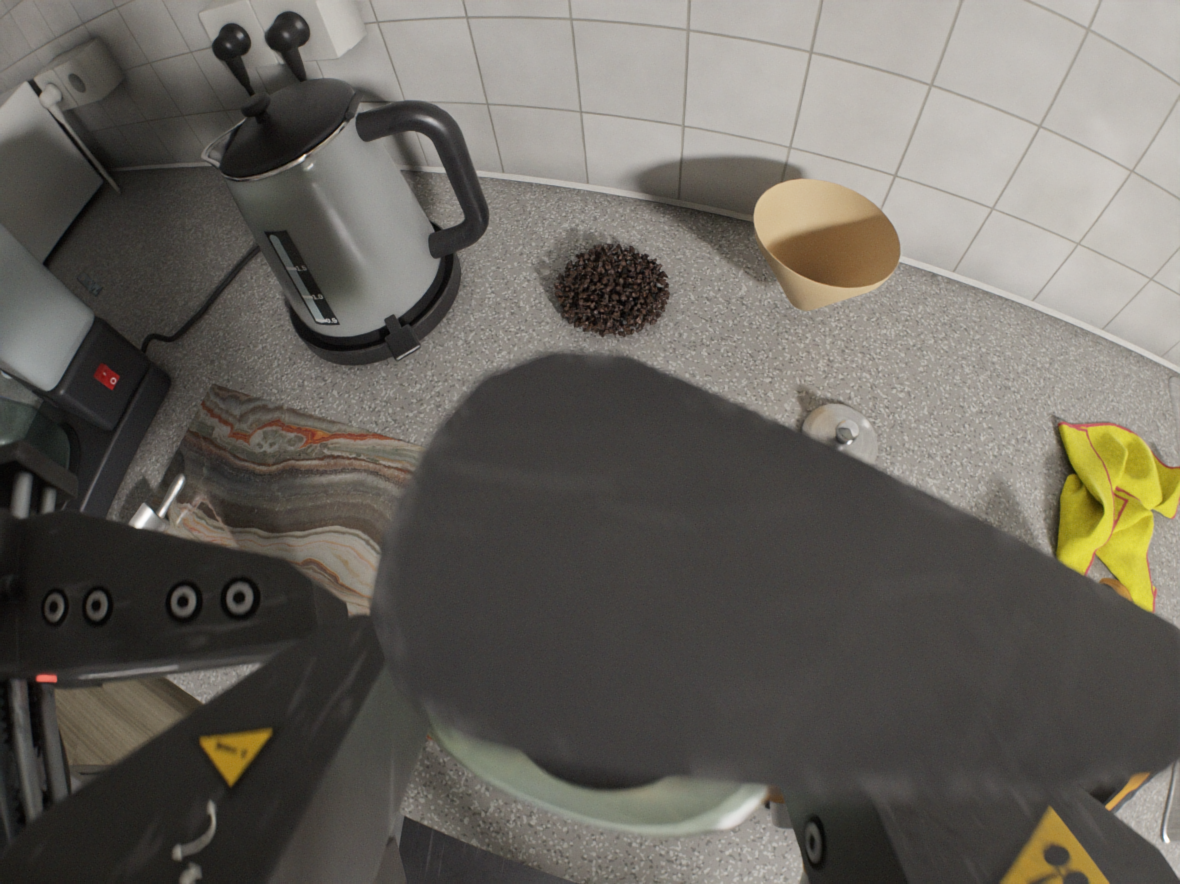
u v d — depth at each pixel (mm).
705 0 352
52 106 505
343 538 447
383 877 81
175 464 489
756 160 482
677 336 500
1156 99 243
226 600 89
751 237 542
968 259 482
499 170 594
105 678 92
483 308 528
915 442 445
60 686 94
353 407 497
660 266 512
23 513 92
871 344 485
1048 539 400
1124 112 271
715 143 480
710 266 530
